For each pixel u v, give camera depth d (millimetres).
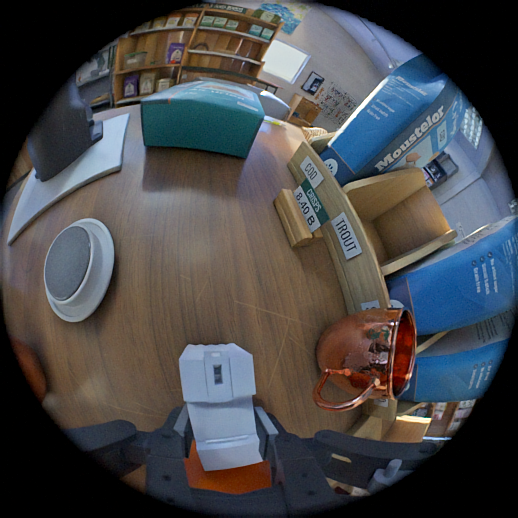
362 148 141
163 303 109
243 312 133
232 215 168
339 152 176
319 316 163
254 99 180
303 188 166
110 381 58
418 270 114
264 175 221
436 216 157
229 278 140
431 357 78
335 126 3311
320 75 1649
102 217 103
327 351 115
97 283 80
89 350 59
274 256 169
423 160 122
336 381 94
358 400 53
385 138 107
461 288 56
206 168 181
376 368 66
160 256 121
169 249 127
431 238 176
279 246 177
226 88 169
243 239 162
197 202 156
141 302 101
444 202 1545
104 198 109
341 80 1669
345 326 115
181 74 591
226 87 177
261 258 162
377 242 280
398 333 109
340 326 122
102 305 82
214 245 146
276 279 159
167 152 167
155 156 156
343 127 153
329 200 192
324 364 114
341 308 182
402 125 78
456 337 61
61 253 55
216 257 143
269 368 121
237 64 762
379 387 58
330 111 2681
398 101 60
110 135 124
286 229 185
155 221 130
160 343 95
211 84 163
